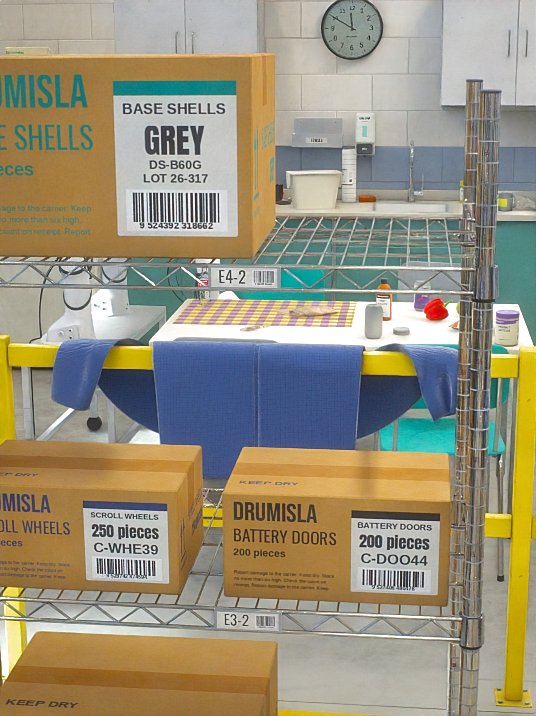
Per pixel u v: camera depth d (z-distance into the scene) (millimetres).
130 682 1919
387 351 3409
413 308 5231
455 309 5207
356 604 4211
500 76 6852
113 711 1836
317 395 3411
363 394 3485
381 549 1671
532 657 3839
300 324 4944
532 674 3735
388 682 3696
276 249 6953
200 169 1580
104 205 1604
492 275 1536
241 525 1687
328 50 7236
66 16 7361
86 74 1566
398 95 7251
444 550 1661
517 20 6772
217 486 5339
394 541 1666
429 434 4525
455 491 2069
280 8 7211
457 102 6911
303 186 6965
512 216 6746
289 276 5720
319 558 1685
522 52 6809
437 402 3358
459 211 6888
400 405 3482
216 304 5330
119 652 2014
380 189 7392
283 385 3414
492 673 3743
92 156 1590
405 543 1665
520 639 3527
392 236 1996
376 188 7393
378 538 1668
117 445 1878
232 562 1701
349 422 3415
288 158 7410
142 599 4258
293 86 7308
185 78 1555
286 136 7381
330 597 1696
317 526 1674
